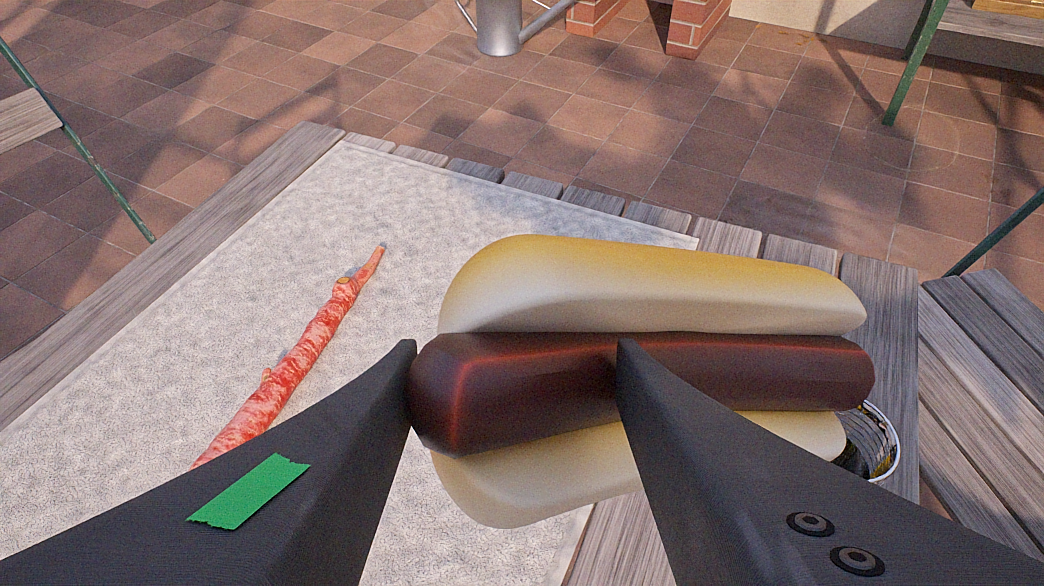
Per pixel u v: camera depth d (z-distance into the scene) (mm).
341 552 79
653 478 102
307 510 70
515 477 127
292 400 439
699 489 77
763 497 70
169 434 422
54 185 1824
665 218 573
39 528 381
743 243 548
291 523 67
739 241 550
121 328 492
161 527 65
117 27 2524
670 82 2177
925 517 66
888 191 1751
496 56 2316
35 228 1696
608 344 144
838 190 1758
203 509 67
